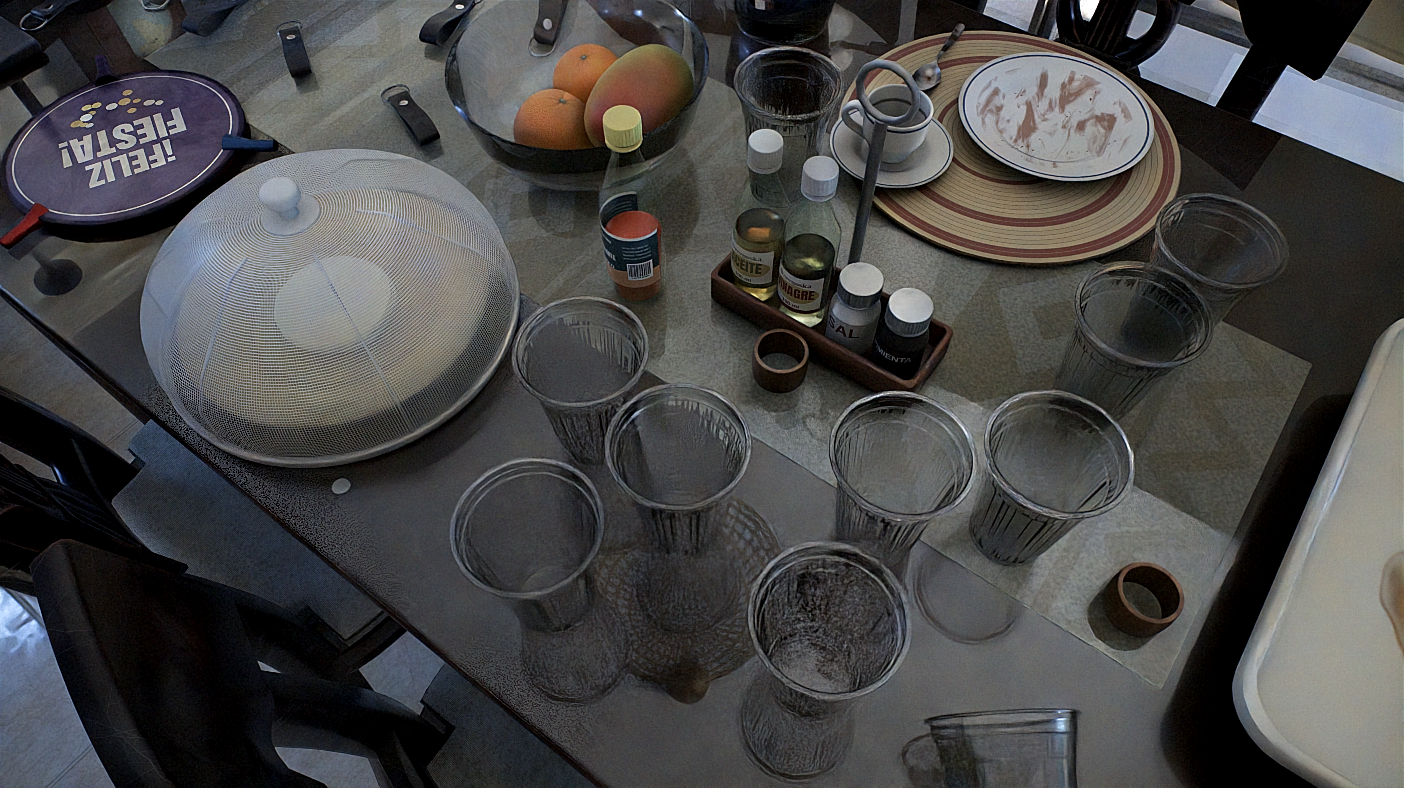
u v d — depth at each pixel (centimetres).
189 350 75.8
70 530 56.0
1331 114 154.2
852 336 74.6
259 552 97.4
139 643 51.5
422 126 90.8
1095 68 94.7
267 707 59.6
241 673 59.7
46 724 134.8
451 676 91.3
